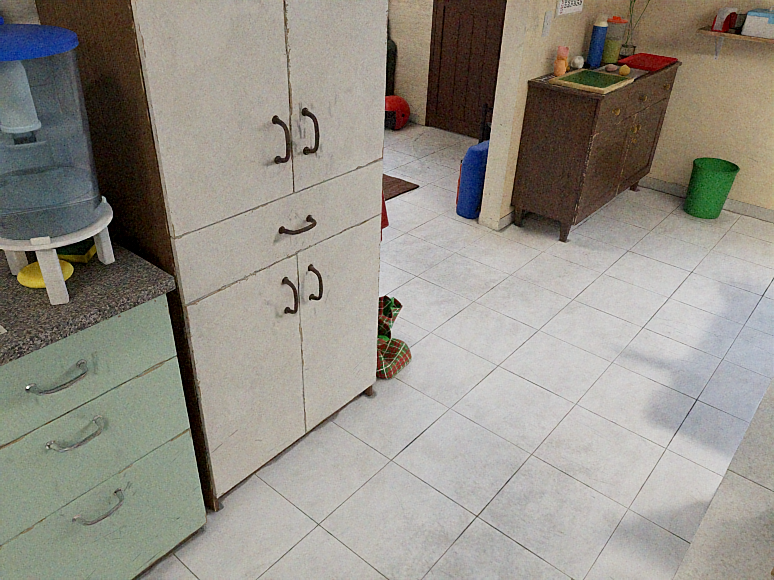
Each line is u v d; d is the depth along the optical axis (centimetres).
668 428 220.2
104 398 128.7
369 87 165.0
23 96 104.1
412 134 488.0
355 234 183.7
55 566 135.0
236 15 126.5
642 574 171.4
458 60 467.3
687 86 372.7
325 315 187.0
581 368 247.2
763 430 88.9
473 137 483.4
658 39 372.9
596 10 343.8
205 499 184.9
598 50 340.1
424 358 249.2
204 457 172.4
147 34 113.9
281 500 188.3
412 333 263.3
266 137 144.3
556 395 233.0
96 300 117.8
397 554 174.1
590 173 320.4
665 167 399.3
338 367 202.7
